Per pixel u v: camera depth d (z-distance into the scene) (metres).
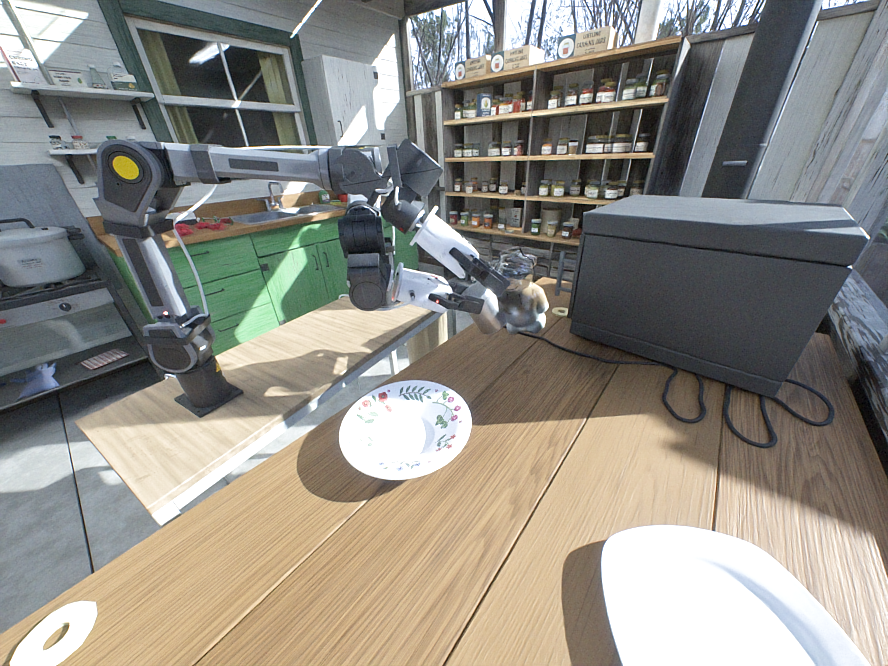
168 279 0.497
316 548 0.390
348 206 0.552
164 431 0.548
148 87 1.974
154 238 0.473
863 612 0.319
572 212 2.850
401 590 0.348
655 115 2.240
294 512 0.428
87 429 0.558
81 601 0.344
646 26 1.916
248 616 0.332
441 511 0.423
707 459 0.478
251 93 4.939
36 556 1.197
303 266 2.441
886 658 0.290
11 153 1.679
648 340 0.671
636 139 2.359
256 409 0.589
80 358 1.945
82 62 1.769
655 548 0.361
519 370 0.687
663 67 2.120
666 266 0.598
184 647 0.313
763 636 0.301
